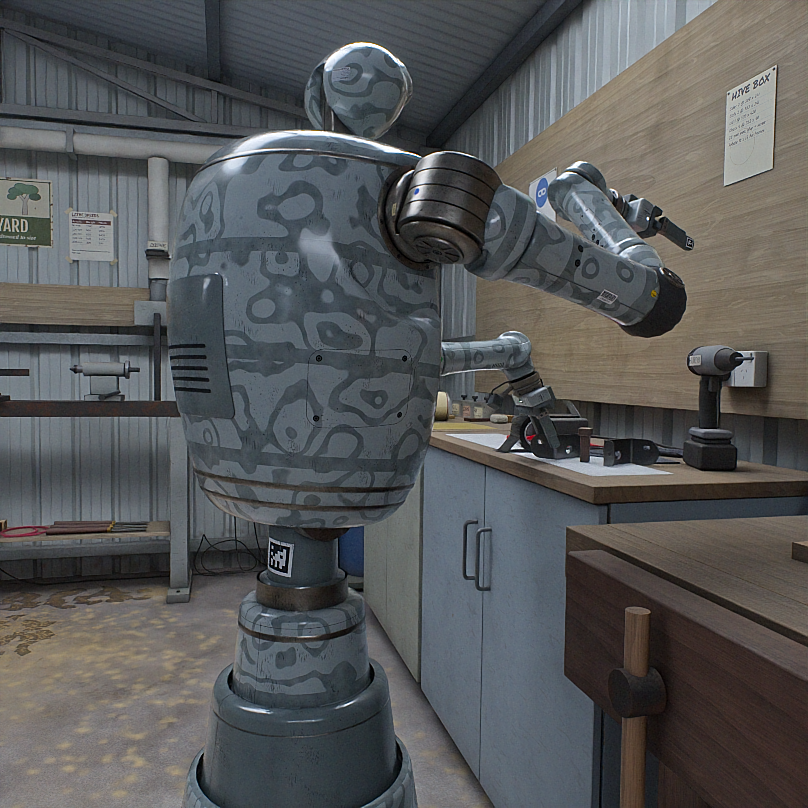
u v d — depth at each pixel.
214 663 2.618
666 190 1.820
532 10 2.650
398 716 2.233
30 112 3.437
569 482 1.247
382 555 2.771
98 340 3.604
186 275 0.850
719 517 1.235
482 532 1.706
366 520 0.897
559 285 0.843
